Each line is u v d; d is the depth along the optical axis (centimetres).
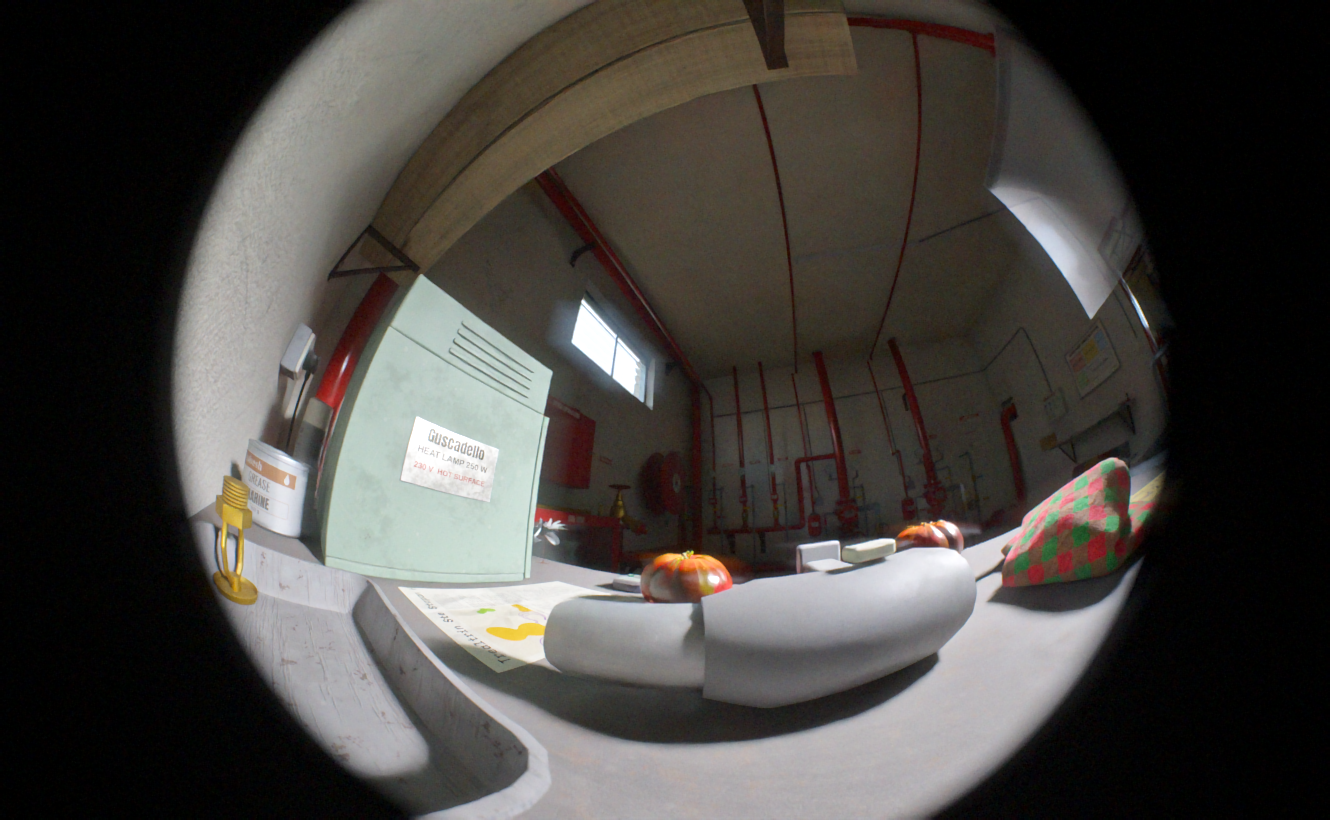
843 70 18.2
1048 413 118.9
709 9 13.9
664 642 9.3
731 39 17.6
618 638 9.5
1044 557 6.1
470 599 18.9
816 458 279.7
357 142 8.9
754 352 339.2
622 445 212.0
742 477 298.1
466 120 23.9
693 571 24.1
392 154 18.5
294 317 18.6
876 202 150.0
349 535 12.9
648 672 8.5
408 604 12.5
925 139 93.7
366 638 5.6
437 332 26.3
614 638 9.5
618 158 142.6
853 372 323.0
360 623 6.4
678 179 157.1
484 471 29.9
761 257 213.2
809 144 124.5
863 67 68.7
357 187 16.2
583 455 148.5
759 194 163.0
